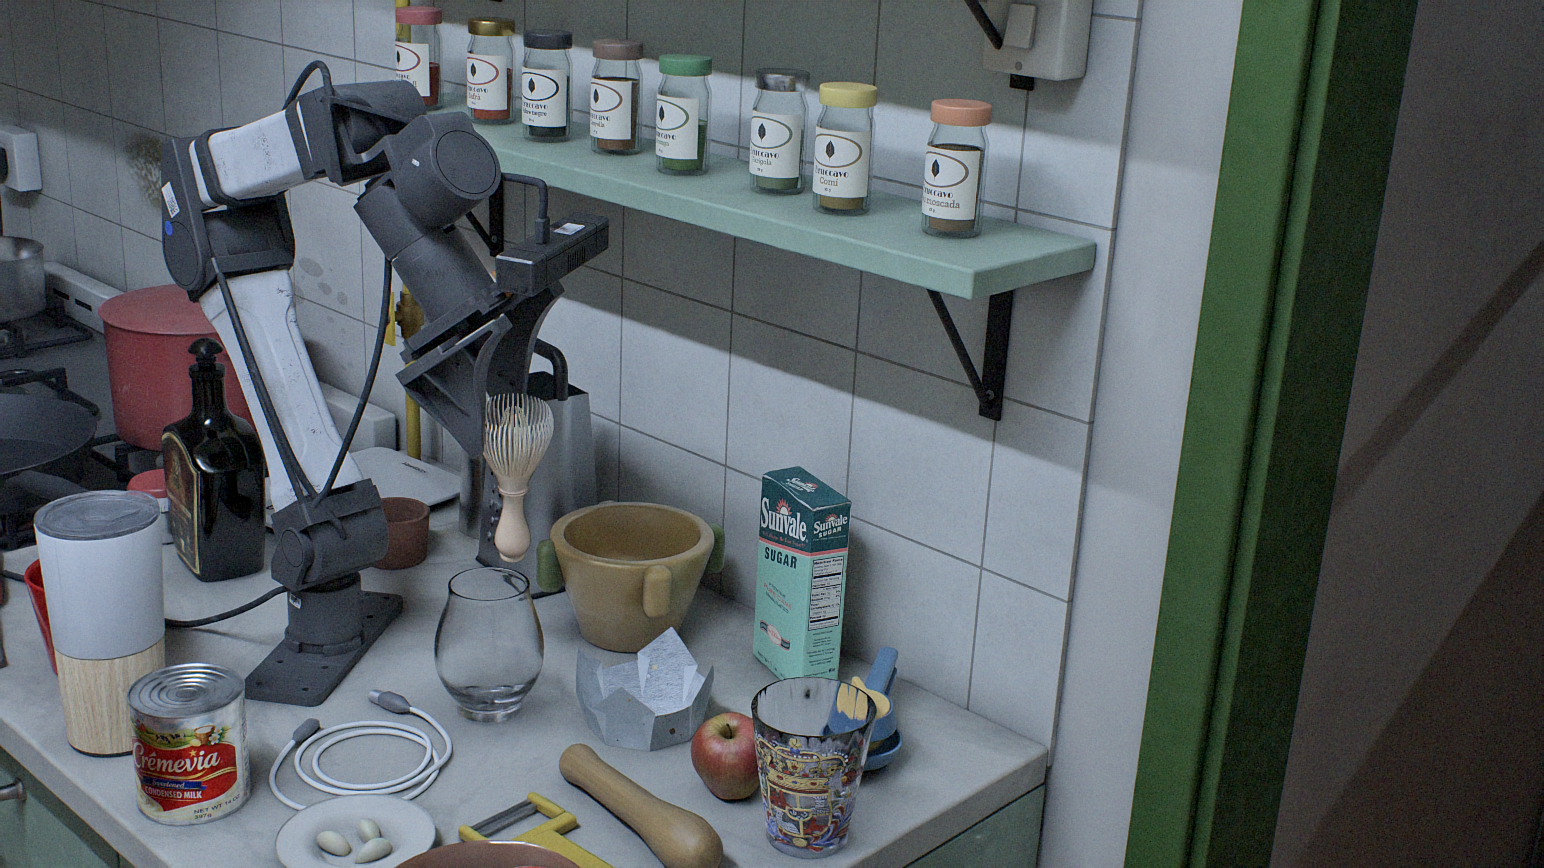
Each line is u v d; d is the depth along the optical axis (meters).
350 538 1.406
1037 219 1.280
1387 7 1.140
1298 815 1.885
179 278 1.424
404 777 1.284
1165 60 1.185
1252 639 1.259
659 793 1.287
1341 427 1.272
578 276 1.677
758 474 1.556
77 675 1.271
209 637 1.492
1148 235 1.225
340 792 1.262
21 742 1.329
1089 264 1.247
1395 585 1.912
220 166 1.374
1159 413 1.250
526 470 1.298
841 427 1.469
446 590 1.604
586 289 1.673
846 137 1.260
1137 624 1.305
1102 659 1.335
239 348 1.423
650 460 1.660
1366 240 1.215
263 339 1.411
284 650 1.453
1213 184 1.180
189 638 1.488
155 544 1.270
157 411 1.829
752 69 1.452
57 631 1.265
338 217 1.961
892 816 1.273
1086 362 1.276
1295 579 1.287
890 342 1.409
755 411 1.541
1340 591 1.798
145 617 1.275
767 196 1.339
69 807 1.287
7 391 2.064
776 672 1.468
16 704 1.367
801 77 1.316
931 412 1.394
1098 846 1.379
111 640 1.262
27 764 1.330
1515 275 1.923
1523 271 1.938
